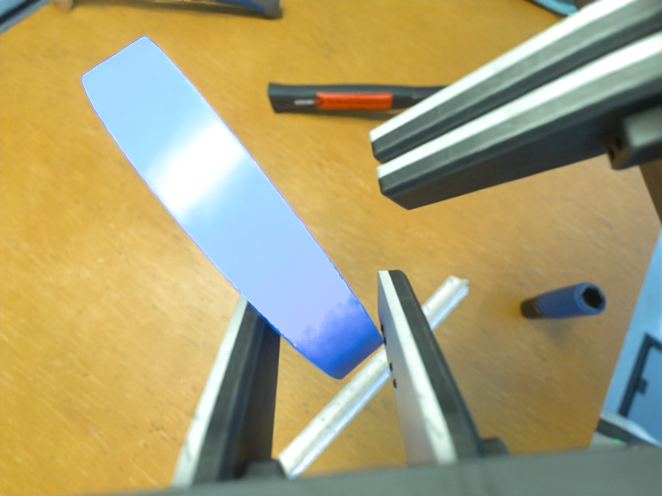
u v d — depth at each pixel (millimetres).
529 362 343
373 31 478
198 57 440
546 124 62
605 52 58
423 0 507
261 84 433
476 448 51
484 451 52
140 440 296
